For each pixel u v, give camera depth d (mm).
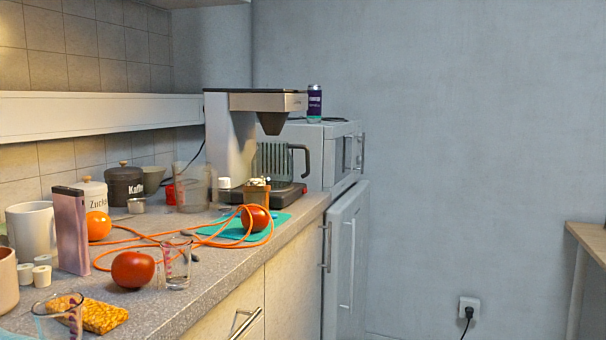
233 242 819
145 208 1020
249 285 809
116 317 513
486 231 1692
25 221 686
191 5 1281
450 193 1719
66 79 1009
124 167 1083
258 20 1903
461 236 1731
